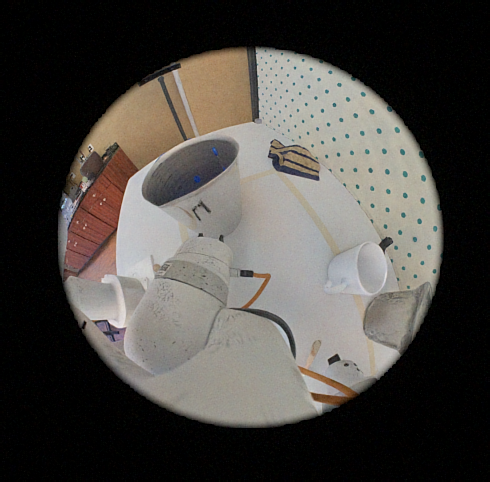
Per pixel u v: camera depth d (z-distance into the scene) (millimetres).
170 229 276
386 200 173
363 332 152
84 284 66
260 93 307
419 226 93
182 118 935
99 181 528
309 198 280
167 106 673
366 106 73
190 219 151
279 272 226
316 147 308
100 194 631
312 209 269
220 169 219
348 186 279
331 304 193
